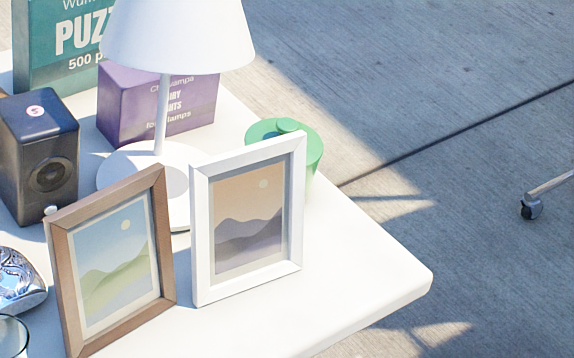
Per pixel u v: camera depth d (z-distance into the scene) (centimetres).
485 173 287.6
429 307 247.5
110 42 132.7
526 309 251.5
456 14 347.2
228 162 131.1
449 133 298.8
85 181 154.3
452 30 339.5
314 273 147.1
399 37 332.0
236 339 136.3
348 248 151.7
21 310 132.8
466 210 275.0
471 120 304.7
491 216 274.7
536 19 352.1
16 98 141.0
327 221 155.3
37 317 134.4
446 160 289.4
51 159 139.6
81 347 129.0
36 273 134.8
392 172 282.3
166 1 128.4
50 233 119.0
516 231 271.7
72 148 140.5
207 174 130.0
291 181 139.0
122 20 131.3
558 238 272.0
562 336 246.6
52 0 154.4
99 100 159.7
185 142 164.1
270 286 144.1
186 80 158.8
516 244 268.0
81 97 168.7
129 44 130.3
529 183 287.1
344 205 158.5
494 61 329.5
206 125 167.9
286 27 327.1
